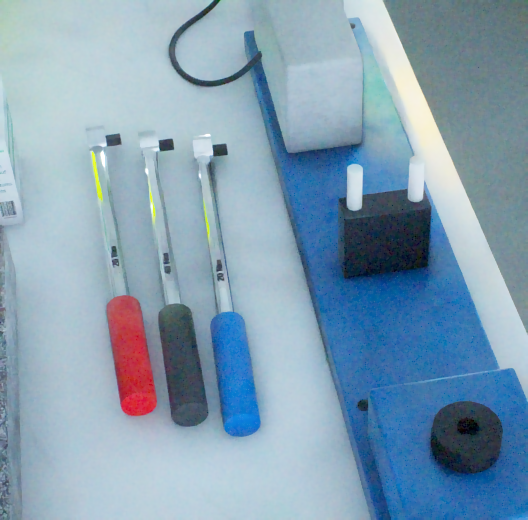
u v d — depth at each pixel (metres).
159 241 1.202
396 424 0.949
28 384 1.111
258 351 1.129
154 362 1.124
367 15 1.518
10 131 1.267
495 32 3.059
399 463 0.923
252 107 1.393
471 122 2.806
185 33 1.505
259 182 1.299
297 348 1.130
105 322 1.163
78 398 1.097
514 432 0.940
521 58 2.976
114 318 1.125
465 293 1.130
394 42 1.474
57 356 1.134
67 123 1.385
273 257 1.217
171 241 1.207
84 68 1.460
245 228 1.249
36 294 1.193
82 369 1.122
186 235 1.245
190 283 1.195
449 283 1.140
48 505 1.016
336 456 1.041
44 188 1.306
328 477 1.026
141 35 1.505
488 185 2.648
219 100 1.405
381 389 0.975
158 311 1.170
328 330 1.104
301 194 1.237
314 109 1.246
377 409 0.961
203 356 1.127
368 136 1.300
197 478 1.030
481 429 0.915
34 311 1.177
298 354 1.124
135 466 1.041
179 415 1.056
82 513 1.010
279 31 1.251
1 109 1.225
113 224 1.223
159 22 1.524
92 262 1.222
